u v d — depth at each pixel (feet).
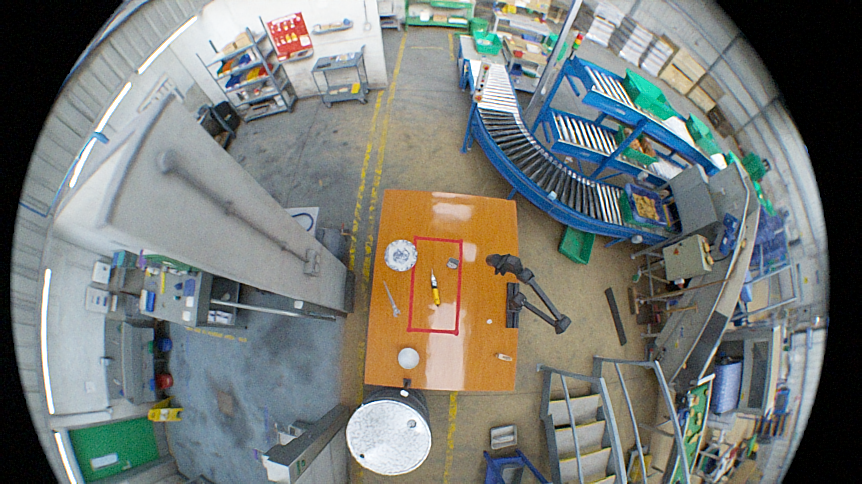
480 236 6.435
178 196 1.497
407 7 10.700
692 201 4.991
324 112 10.250
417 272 6.266
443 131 9.910
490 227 6.482
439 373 5.840
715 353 7.179
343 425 7.114
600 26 10.928
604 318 8.465
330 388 8.057
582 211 7.169
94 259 3.833
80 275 3.082
